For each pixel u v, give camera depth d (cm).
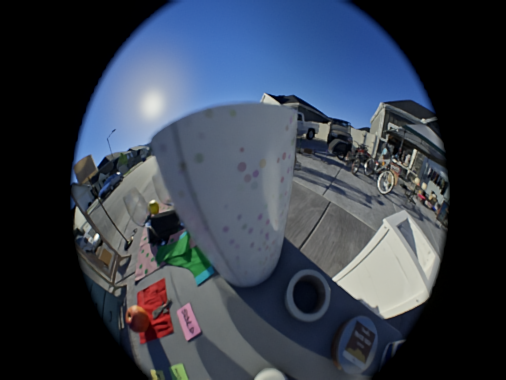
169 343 7.2
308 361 7.3
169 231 32.2
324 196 171.1
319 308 13.6
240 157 6.7
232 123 5.4
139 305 10.0
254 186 8.2
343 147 326.0
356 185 197.6
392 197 147.4
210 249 11.6
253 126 6.0
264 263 16.7
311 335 11.6
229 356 9.2
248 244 11.7
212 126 5.1
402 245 14.4
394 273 15.5
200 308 16.6
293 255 27.9
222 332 13.2
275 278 23.4
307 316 12.7
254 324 15.2
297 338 11.9
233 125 5.5
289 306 14.8
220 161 6.3
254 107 5.4
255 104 5.3
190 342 9.6
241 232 10.2
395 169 186.9
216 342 11.2
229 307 17.9
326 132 790.2
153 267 21.2
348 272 48.1
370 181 215.3
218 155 6.1
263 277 20.8
